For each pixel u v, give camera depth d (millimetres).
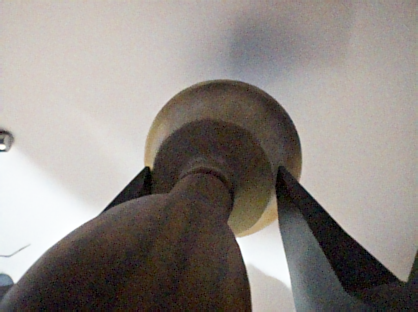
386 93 240
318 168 290
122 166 303
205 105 131
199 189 63
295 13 213
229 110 122
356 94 245
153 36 231
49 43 235
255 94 141
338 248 69
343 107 253
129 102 264
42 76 253
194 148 98
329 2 204
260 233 343
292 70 239
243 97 138
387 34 211
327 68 235
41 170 315
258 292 413
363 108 251
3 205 356
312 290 75
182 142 100
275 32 223
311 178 297
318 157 283
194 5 216
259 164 99
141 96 261
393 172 286
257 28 223
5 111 275
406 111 247
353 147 274
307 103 254
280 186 103
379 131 262
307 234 79
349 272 62
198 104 135
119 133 282
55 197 336
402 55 218
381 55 222
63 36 232
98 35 231
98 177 313
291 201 90
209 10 217
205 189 65
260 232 342
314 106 255
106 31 229
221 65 242
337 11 207
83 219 352
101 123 277
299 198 89
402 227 332
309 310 77
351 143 272
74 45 236
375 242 347
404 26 204
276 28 221
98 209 339
